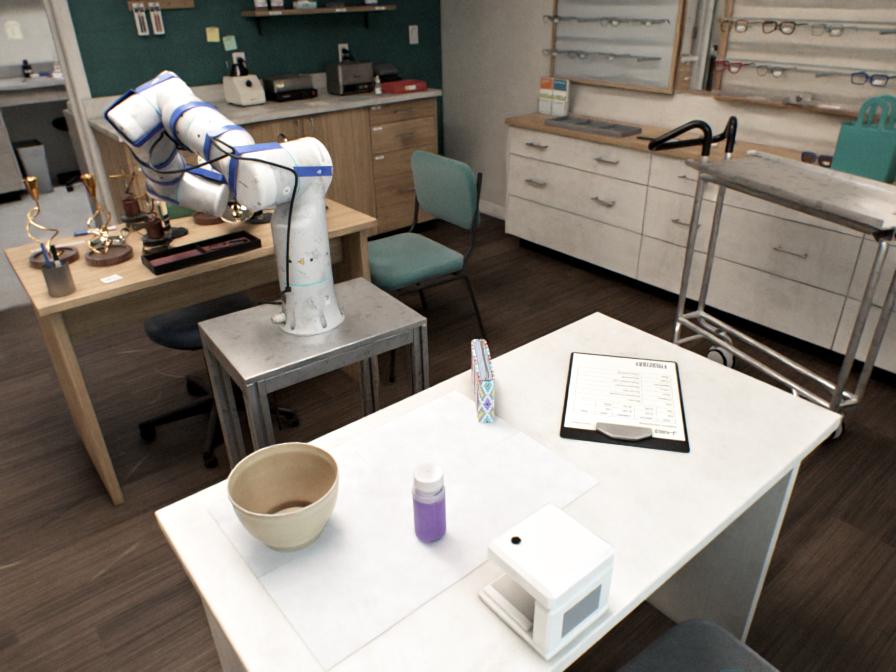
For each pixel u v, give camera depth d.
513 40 4.051
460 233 4.409
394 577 0.917
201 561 0.950
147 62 3.453
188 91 1.491
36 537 2.013
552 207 3.733
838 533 1.961
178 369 2.901
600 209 3.460
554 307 3.377
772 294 2.860
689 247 2.508
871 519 2.008
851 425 2.435
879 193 1.969
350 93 3.889
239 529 1.004
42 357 3.021
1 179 5.183
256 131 3.389
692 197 3.015
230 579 0.920
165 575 1.874
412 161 2.956
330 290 1.520
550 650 0.793
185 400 2.680
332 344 1.473
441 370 2.849
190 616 1.749
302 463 1.032
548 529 0.836
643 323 3.200
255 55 3.798
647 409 1.259
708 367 1.399
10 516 2.096
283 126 3.472
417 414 1.266
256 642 0.830
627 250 3.407
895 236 1.691
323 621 0.855
